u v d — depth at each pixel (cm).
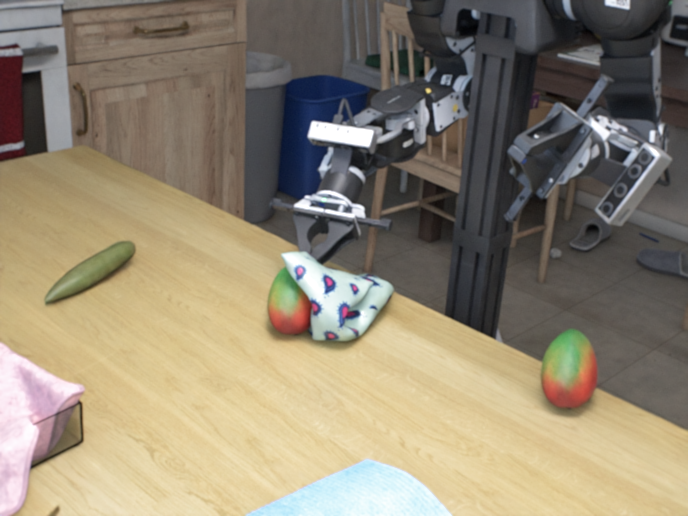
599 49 278.8
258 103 310.9
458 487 91.2
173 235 143.1
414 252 317.9
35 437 85.4
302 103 336.4
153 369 107.7
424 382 108.4
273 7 355.3
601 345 265.7
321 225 122.5
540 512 88.4
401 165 281.8
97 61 241.7
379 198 291.0
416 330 119.8
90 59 239.6
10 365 97.8
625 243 336.0
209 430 97.4
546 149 87.2
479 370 111.6
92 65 240.6
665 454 98.2
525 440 99.0
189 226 146.6
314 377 108.1
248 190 324.8
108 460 91.9
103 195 156.6
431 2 126.8
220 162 283.9
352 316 116.9
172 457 92.9
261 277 131.4
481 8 115.0
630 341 268.8
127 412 99.5
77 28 234.8
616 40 109.3
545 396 107.2
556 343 103.7
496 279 133.7
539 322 276.3
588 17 107.3
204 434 96.7
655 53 110.2
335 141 120.8
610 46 109.9
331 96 372.0
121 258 128.4
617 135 96.9
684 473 95.3
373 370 110.2
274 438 96.8
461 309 135.2
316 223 121.4
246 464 92.6
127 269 131.3
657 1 102.6
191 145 273.0
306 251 115.1
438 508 86.2
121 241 130.3
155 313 120.0
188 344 113.3
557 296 293.1
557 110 89.0
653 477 94.4
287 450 95.0
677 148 334.3
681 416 234.4
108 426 97.1
